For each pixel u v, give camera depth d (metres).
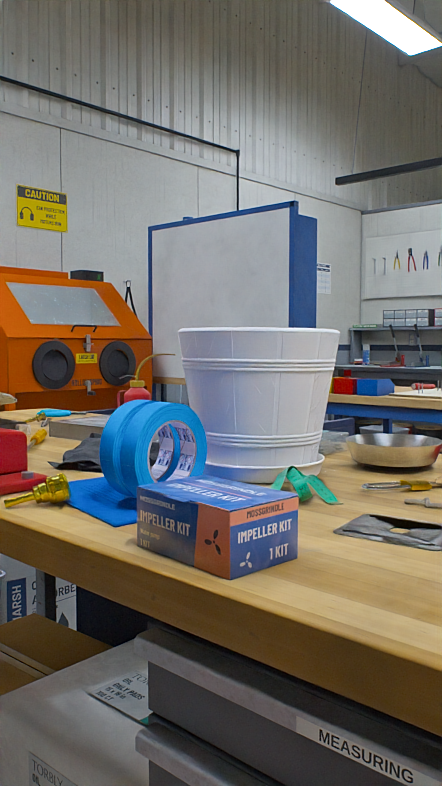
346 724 0.455
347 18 6.455
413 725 0.449
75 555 0.648
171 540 0.597
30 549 0.704
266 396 0.903
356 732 0.446
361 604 0.494
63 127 4.187
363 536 0.663
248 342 0.888
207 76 5.115
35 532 0.696
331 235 6.399
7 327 3.221
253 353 0.890
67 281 3.815
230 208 5.354
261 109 5.591
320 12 6.104
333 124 6.361
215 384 0.919
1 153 3.905
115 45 4.475
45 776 1.147
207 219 3.701
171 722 0.613
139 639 0.593
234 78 5.335
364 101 6.739
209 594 0.526
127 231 4.609
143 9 4.602
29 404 3.332
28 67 4.012
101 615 1.919
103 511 0.759
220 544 0.549
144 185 4.700
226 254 3.623
